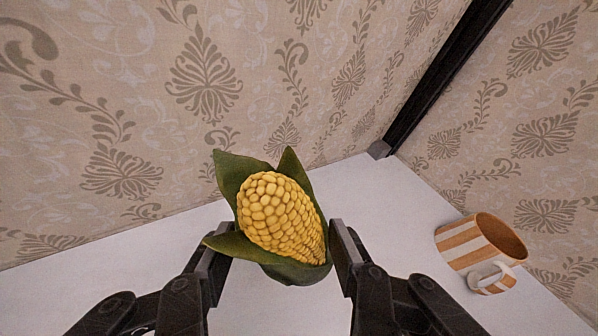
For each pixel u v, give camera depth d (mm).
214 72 168
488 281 308
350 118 338
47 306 183
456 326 57
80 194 181
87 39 116
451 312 61
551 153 282
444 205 412
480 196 370
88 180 176
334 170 412
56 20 105
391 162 480
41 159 146
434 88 355
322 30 193
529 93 284
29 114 125
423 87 371
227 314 210
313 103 262
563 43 248
